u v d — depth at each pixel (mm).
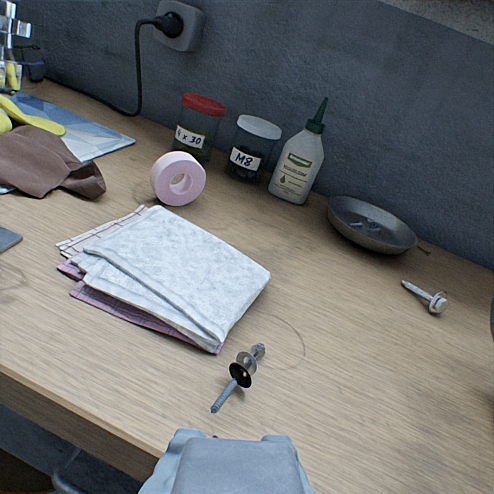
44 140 531
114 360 310
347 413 341
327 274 529
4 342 291
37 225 417
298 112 746
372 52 673
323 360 387
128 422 272
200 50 753
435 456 332
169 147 727
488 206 712
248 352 334
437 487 307
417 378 410
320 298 476
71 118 680
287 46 707
